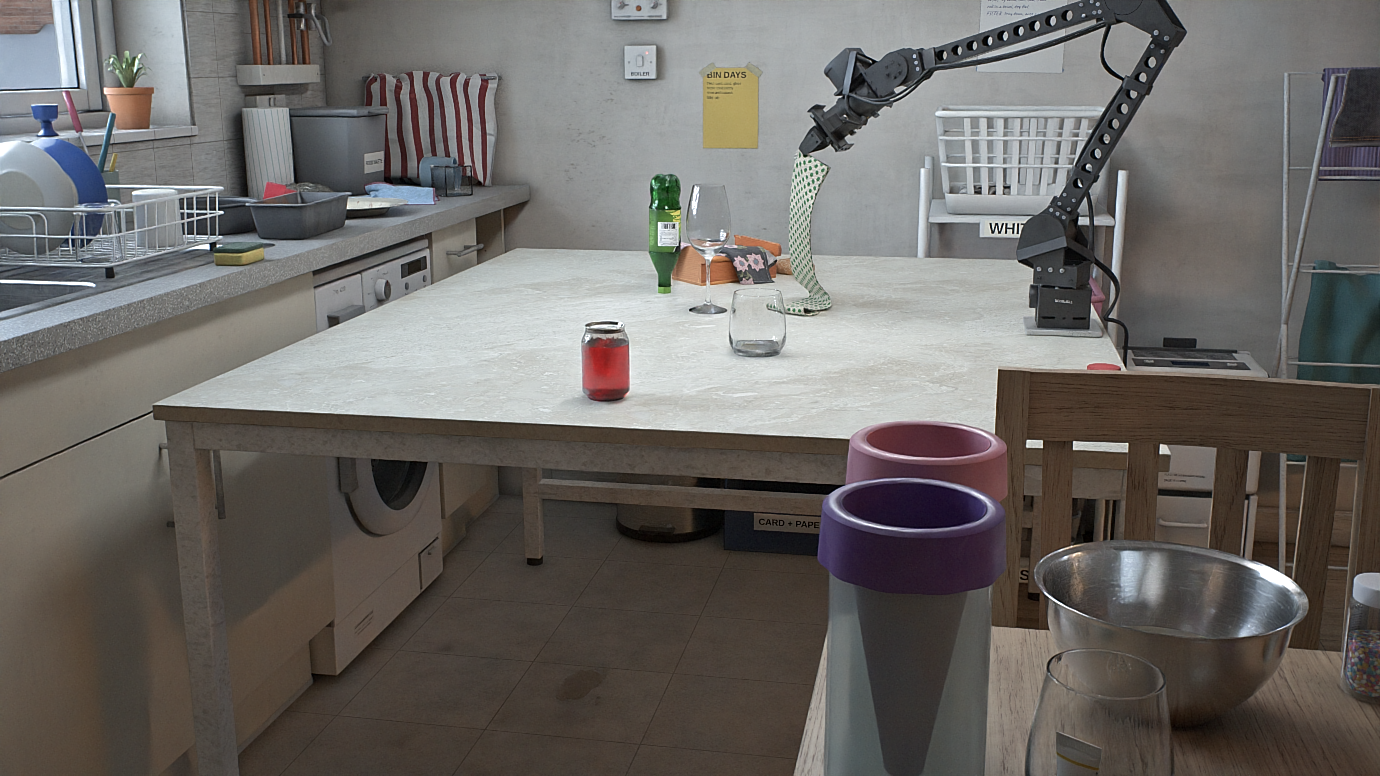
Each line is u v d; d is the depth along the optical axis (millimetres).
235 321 2300
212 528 1874
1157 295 3486
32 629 1817
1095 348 2127
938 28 3442
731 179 3633
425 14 3694
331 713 2651
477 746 2521
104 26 3090
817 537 3463
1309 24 3272
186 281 2125
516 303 2543
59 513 1862
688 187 3661
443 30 3694
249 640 2391
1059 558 1110
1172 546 1132
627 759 2472
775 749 2505
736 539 3508
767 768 2438
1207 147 3381
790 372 1973
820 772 966
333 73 3784
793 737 2549
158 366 2081
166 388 2105
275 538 2469
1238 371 3173
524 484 3374
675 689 2745
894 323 2335
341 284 2702
